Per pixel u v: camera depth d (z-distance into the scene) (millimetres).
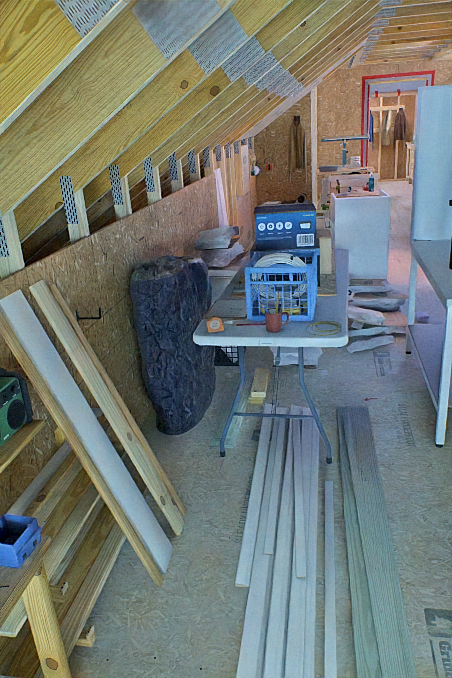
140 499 2235
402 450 2908
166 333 2844
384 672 1709
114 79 1734
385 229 5108
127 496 2159
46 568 1873
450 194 3642
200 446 3076
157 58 1689
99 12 1110
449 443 2938
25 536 1338
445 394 2788
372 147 13638
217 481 2767
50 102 1796
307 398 2729
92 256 2639
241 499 2623
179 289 2835
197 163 4772
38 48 1158
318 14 3143
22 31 1151
